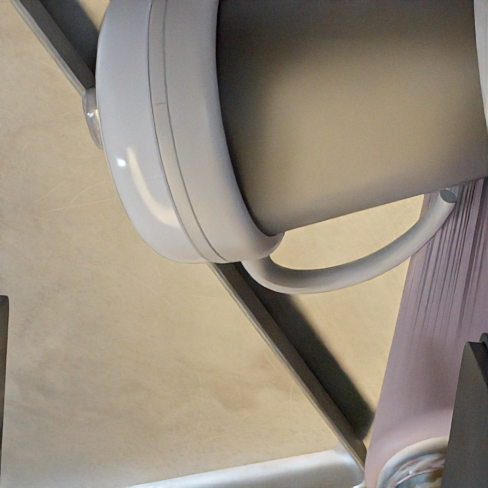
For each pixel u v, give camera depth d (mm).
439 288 391
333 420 539
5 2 443
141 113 368
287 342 525
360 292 508
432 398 362
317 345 534
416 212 474
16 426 609
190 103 364
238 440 581
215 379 556
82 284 532
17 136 484
